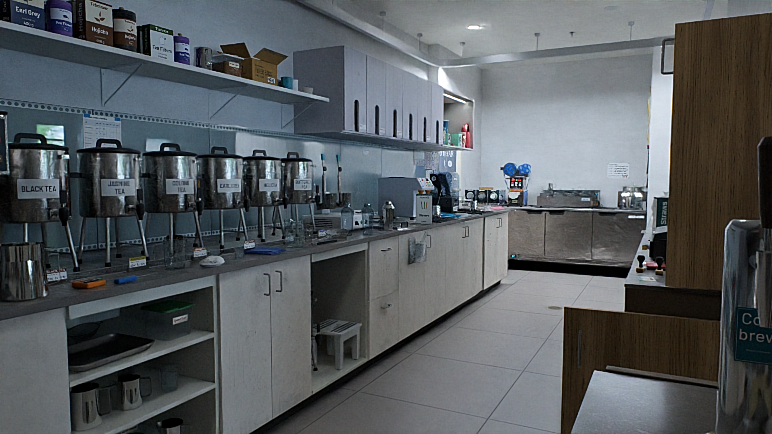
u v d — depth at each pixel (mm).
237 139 3644
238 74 3213
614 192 7622
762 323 626
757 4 3360
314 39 4665
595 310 1865
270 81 3489
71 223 2643
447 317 4951
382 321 3629
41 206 1973
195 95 3322
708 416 836
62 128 2588
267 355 2575
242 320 2413
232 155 2831
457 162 7650
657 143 6509
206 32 3383
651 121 6523
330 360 3428
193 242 3087
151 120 3032
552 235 7207
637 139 7444
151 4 3019
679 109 1818
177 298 2377
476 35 6392
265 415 2577
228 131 3567
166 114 3135
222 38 3505
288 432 2708
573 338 1903
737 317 686
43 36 2157
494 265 6003
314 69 4083
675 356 1769
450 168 7393
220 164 2797
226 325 2325
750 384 686
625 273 7256
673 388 947
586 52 6041
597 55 7424
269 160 3104
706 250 1738
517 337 4330
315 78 4084
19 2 2091
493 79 8306
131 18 2531
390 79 4623
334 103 4021
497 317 4953
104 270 2153
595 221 7005
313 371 3233
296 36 4440
